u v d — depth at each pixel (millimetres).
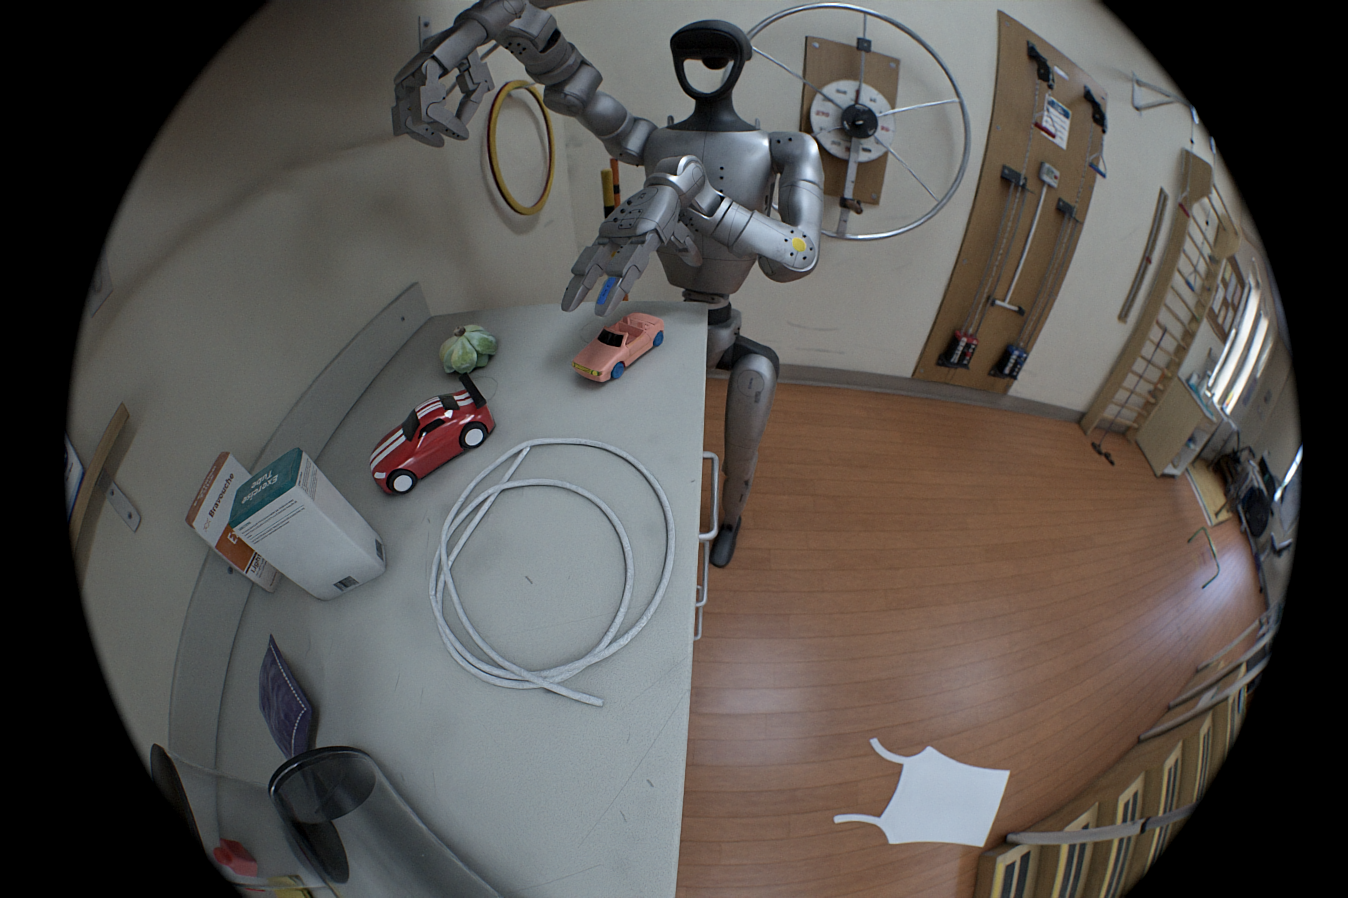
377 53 203
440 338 524
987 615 1010
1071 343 1326
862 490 1387
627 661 237
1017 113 611
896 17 504
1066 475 1415
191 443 153
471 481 337
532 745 193
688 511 318
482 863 127
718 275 598
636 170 1123
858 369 1722
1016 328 1353
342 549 223
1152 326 897
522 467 348
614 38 717
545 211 1024
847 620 1060
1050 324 1292
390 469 301
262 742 122
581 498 326
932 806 624
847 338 1601
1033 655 871
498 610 256
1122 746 442
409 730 184
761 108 912
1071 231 882
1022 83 490
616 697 220
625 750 196
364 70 206
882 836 597
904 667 940
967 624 1001
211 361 171
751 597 1126
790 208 432
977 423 1658
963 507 1318
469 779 170
